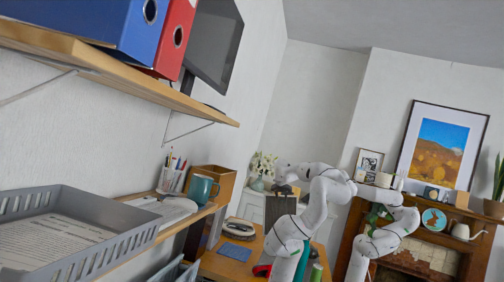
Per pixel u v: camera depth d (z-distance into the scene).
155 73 0.526
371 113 3.119
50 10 0.378
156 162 1.200
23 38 0.374
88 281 0.491
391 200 1.819
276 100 3.513
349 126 3.189
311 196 1.275
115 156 0.934
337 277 3.040
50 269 0.399
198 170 1.522
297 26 3.123
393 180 3.008
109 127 0.871
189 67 0.877
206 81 1.030
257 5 1.982
